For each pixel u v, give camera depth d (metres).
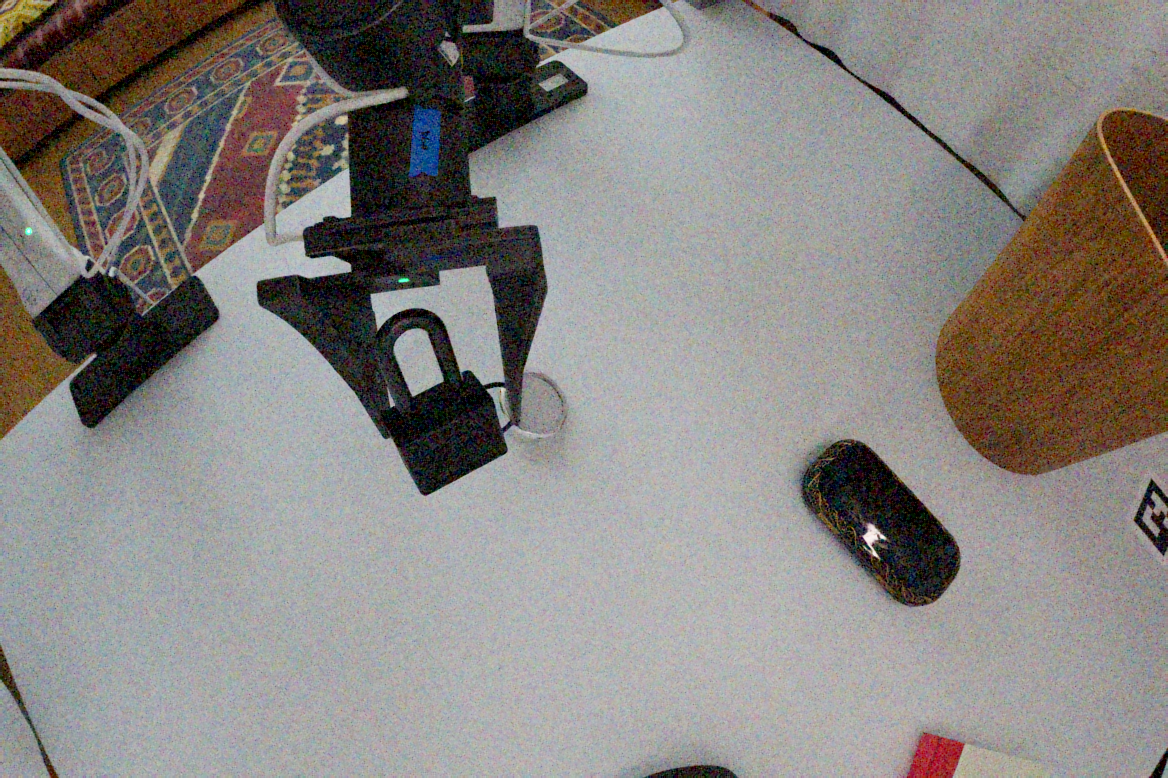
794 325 0.594
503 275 0.240
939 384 0.570
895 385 0.572
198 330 0.573
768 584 0.500
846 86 0.736
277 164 0.250
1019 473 0.536
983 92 0.610
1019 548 0.510
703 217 0.640
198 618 0.471
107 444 0.529
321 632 0.475
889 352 0.586
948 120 0.679
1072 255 0.351
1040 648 0.472
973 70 0.601
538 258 0.237
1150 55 0.405
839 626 0.486
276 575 0.491
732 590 0.498
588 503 0.525
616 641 0.481
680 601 0.495
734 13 0.788
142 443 0.532
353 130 0.259
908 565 0.471
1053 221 0.375
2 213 0.357
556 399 0.560
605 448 0.544
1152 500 0.525
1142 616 0.477
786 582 0.501
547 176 0.657
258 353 0.572
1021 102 0.577
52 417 0.538
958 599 0.493
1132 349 0.322
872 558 0.477
